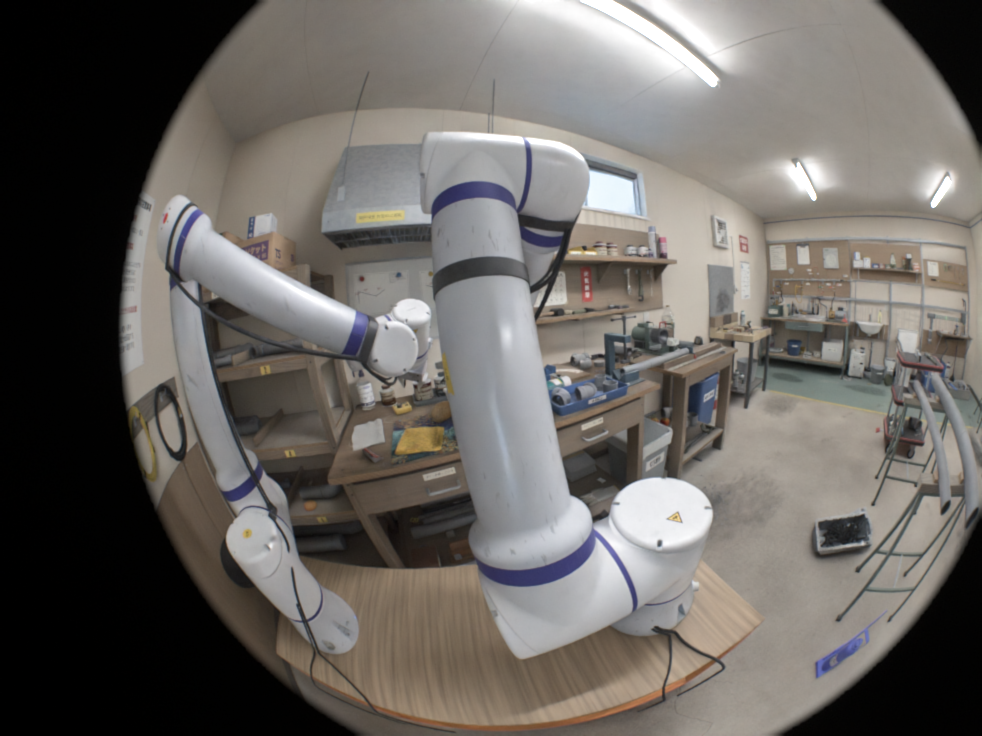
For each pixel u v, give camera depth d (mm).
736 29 553
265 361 591
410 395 1307
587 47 859
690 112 1368
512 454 248
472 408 252
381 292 1187
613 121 1562
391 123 1067
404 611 307
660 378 2436
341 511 750
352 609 250
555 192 368
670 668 197
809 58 501
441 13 503
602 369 1624
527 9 589
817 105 848
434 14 496
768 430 2042
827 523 797
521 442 254
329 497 794
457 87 1046
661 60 915
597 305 1934
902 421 721
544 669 228
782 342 3954
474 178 286
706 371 1614
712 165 2166
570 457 1651
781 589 624
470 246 272
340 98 761
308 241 936
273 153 672
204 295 360
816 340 3399
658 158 2132
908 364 916
